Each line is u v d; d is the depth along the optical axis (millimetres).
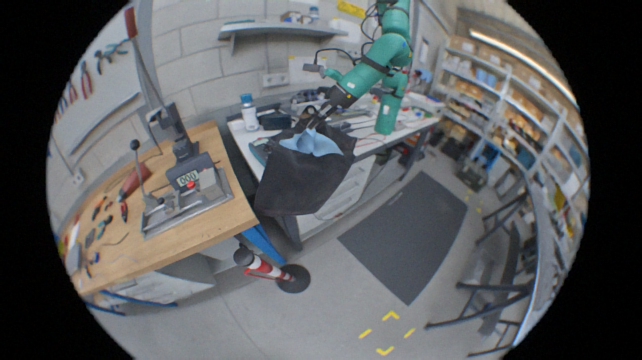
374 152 613
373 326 623
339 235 1207
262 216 1313
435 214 1326
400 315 658
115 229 211
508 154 1113
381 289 849
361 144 602
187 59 391
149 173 418
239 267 947
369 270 972
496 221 861
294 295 830
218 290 768
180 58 360
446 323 396
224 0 215
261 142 520
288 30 495
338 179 528
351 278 934
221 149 564
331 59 866
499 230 1027
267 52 611
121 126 321
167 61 321
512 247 540
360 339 547
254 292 814
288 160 443
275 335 568
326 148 500
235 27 323
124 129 346
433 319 552
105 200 277
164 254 230
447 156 2198
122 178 409
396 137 674
